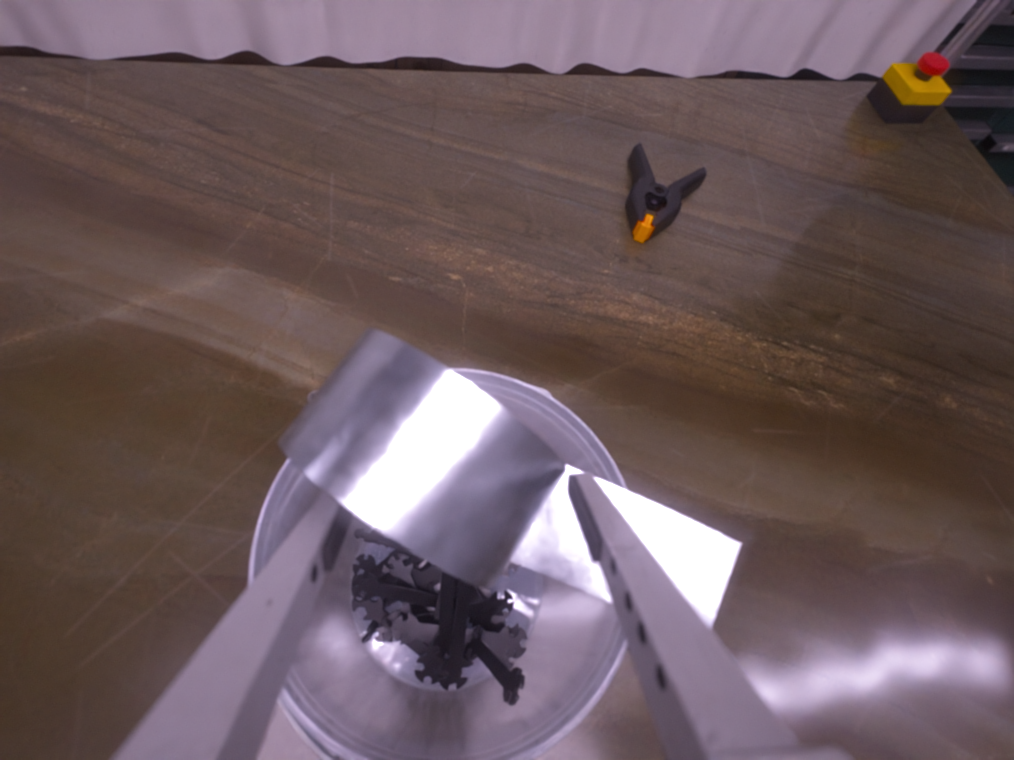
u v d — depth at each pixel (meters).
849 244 0.669
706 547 0.183
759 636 0.435
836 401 0.554
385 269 0.560
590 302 0.574
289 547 0.109
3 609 0.379
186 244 0.542
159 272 0.523
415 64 0.795
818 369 0.571
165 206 0.561
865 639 0.445
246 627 0.087
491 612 0.381
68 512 0.413
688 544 0.183
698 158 0.711
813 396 0.553
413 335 0.526
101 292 0.505
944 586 0.475
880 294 0.635
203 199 0.572
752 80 0.813
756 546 0.470
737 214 0.669
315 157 0.622
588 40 0.750
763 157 0.729
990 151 1.161
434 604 0.379
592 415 0.510
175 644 0.382
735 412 0.532
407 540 0.113
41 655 0.369
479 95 0.714
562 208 0.635
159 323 0.497
